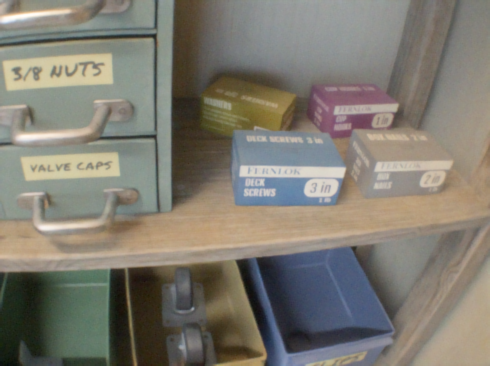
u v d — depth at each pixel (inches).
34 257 12.67
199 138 19.84
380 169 16.42
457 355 23.26
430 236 26.77
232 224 15.19
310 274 32.90
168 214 15.25
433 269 22.01
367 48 24.13
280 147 16.15
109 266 13.62
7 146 12.05
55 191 13.43
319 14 22.19
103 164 13.24
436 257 21.76
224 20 21.29
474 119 22.06
